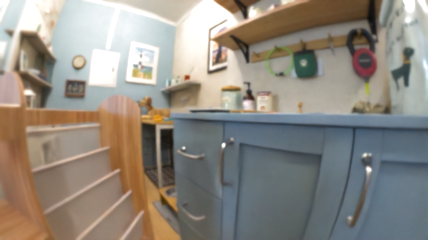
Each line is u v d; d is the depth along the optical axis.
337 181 0.201
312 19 0.478
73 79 1.211
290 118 0.265
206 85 1.591
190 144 0.533
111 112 0.644
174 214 1.022
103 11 1.341
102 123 0.643
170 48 2.185
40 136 0.278
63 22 0.970
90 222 0.359
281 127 0.290
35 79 0.626
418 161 0.093
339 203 0.191
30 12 0.385
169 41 2.160
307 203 0.244
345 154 0.196
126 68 1.711
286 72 0.655
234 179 0.379
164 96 2.161
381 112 0.252
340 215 0.185
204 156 0.470
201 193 0.488
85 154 0.464
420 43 0.082
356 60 0.383
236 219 0.378
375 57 0.328
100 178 0.542
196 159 0.506
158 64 2.057
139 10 1.696
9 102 0.111
